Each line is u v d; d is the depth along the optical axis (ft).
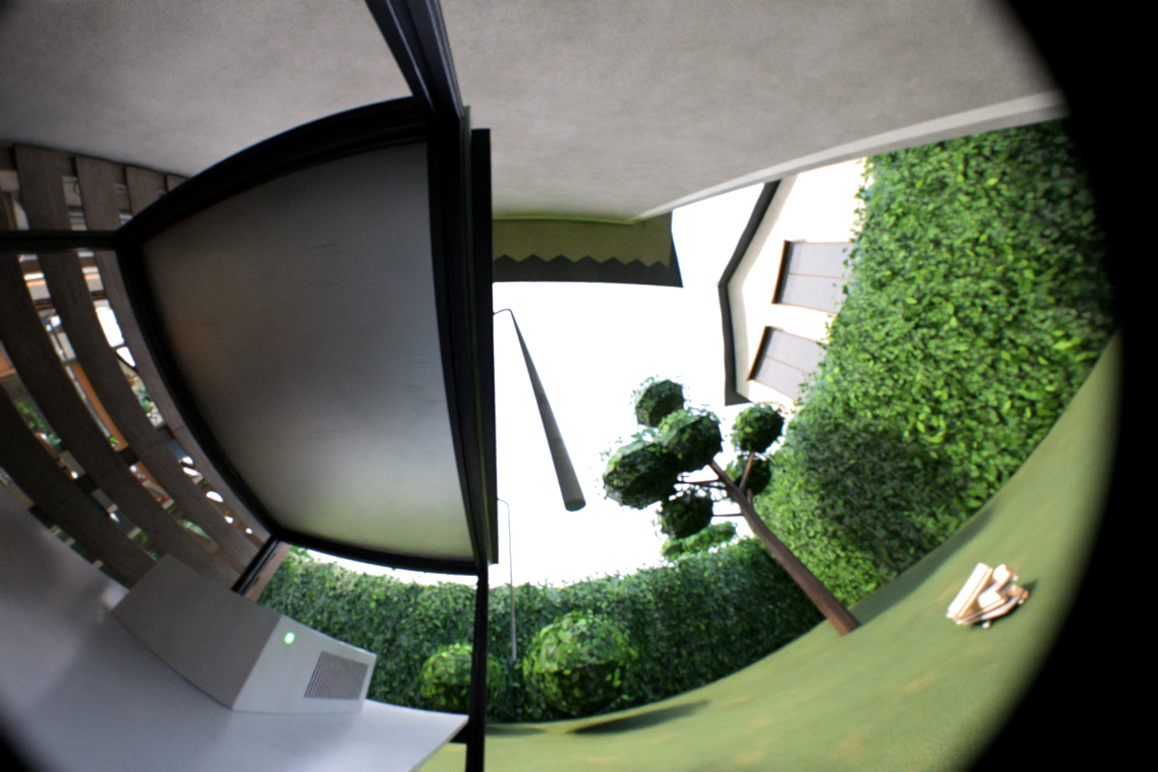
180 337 1.273
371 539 2.278
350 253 1.102
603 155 2.578
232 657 0.348
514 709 3.456
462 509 1.923
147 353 1.290
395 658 4.477
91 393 0.958
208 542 2.475
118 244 0.770
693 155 2.122
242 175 0.757
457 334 1.123
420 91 0.558
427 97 0.593
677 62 0.929
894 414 2.598
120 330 1.024
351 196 0.983
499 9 0.737
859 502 3.116
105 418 1.096
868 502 2.877
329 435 1.609
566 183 3.712
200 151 1.189
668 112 1.495
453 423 1.333
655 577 6.691
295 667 0.491
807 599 3.639
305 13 0.534
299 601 5.449
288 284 1.153
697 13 0.540
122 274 0.869
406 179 0.965
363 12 0.639
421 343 1.307
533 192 4.257
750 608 4.312
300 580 6.184
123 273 0.874
